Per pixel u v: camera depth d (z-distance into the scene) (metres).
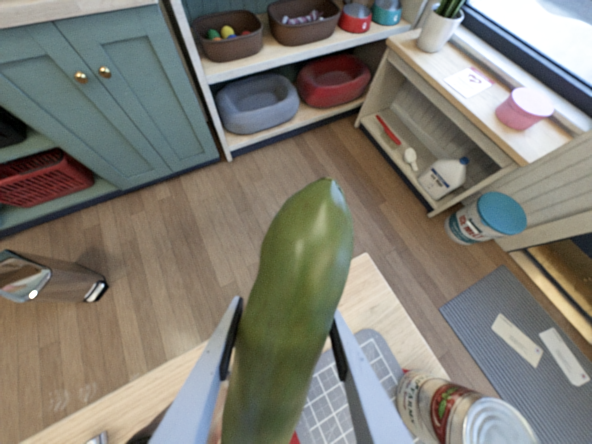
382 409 0.055
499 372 1.001
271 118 1.294
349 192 1.365
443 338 1.054
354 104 1.523
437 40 0.974
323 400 0.290
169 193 1.289
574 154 0.874
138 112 0.874
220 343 0.071
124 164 1.053
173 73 0.815
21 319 0.985
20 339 0.954
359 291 0.353
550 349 1.054
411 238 1.261
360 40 1.100
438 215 1.335
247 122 1.247
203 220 1.232
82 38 0.629
